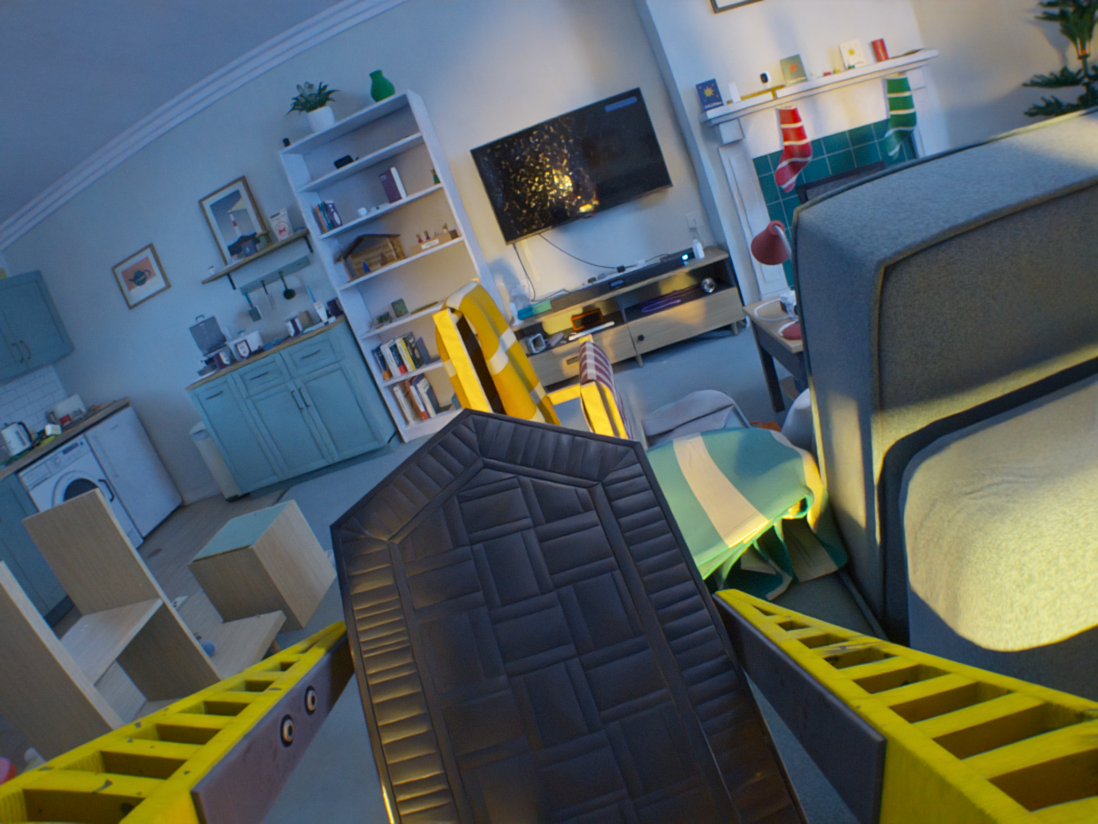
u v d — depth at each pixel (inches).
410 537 4.08
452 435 4.56
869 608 22.12
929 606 14.14
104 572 55.15
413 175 129.81
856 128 111.38
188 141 128.77
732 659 3.64
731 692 3.53
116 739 2.27
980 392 15.18
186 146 129.18
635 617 3.80
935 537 13.08
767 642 3.32
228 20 99.02
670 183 124.30
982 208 13.59
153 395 151.75
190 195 133.26
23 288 133.34
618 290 121.21
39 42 72.54
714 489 25.66
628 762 3.29
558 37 119.49
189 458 157.74
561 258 135.69
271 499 137.17
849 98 108.64
